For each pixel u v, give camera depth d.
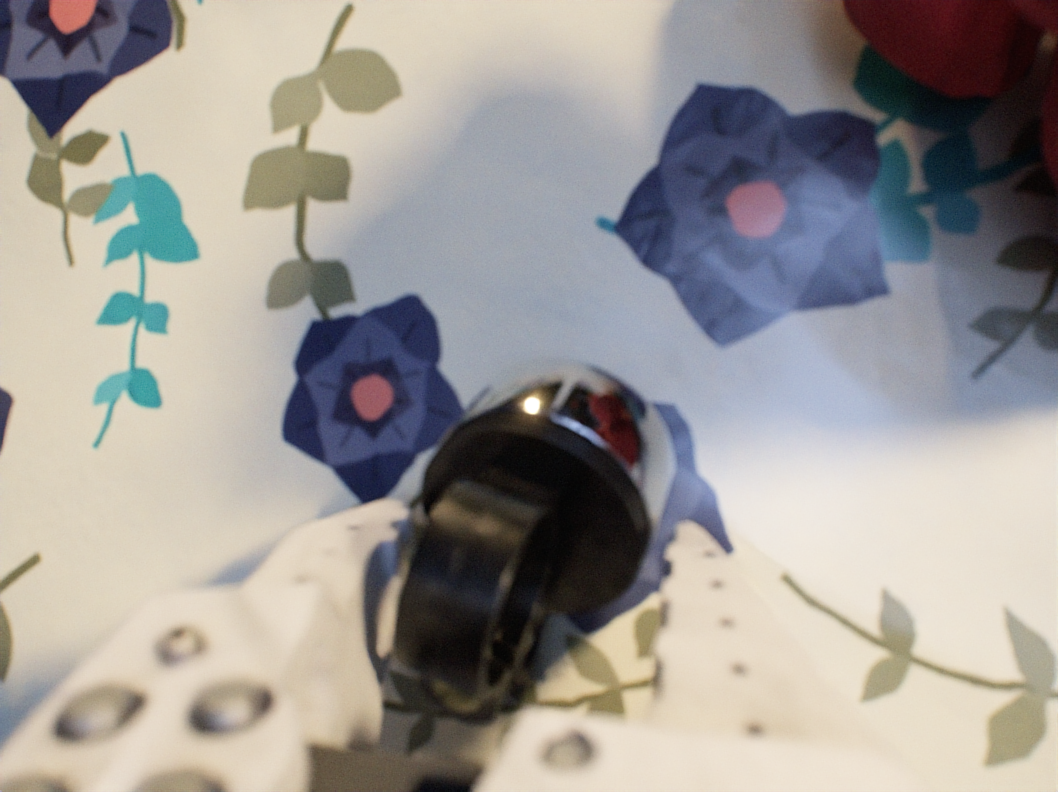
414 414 0.154
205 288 0.165
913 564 0.134
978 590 0.132
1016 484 0.132
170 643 0.067
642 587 0.142
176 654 0.066
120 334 0.168
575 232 0.150
